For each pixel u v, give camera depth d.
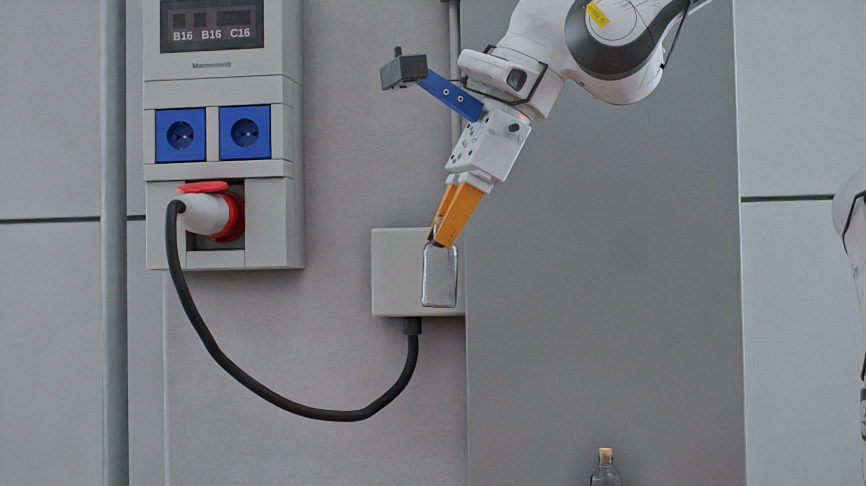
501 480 1.738
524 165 1.751
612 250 1.727
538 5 1.509
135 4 2.593
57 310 2.591
